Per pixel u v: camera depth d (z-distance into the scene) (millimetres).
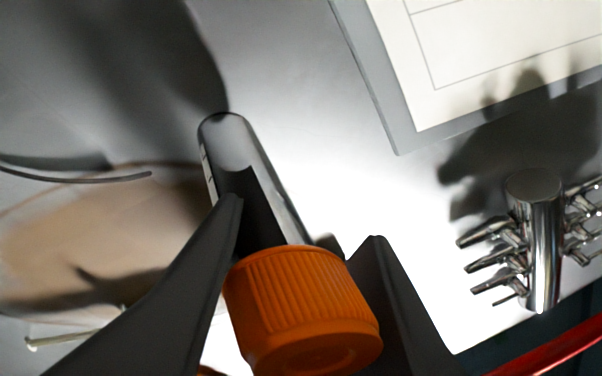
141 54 101
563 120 145
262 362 50
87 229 128
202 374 195
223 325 172
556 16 113
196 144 120
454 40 112
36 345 146
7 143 105
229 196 71
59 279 138
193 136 118
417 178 146
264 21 103
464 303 205
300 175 134
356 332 50
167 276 51
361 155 134
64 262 134
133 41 98
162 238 136
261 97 115
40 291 139
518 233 158
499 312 222
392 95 120
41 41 92
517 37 116
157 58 102
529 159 153
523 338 2570
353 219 150
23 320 147
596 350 2609
